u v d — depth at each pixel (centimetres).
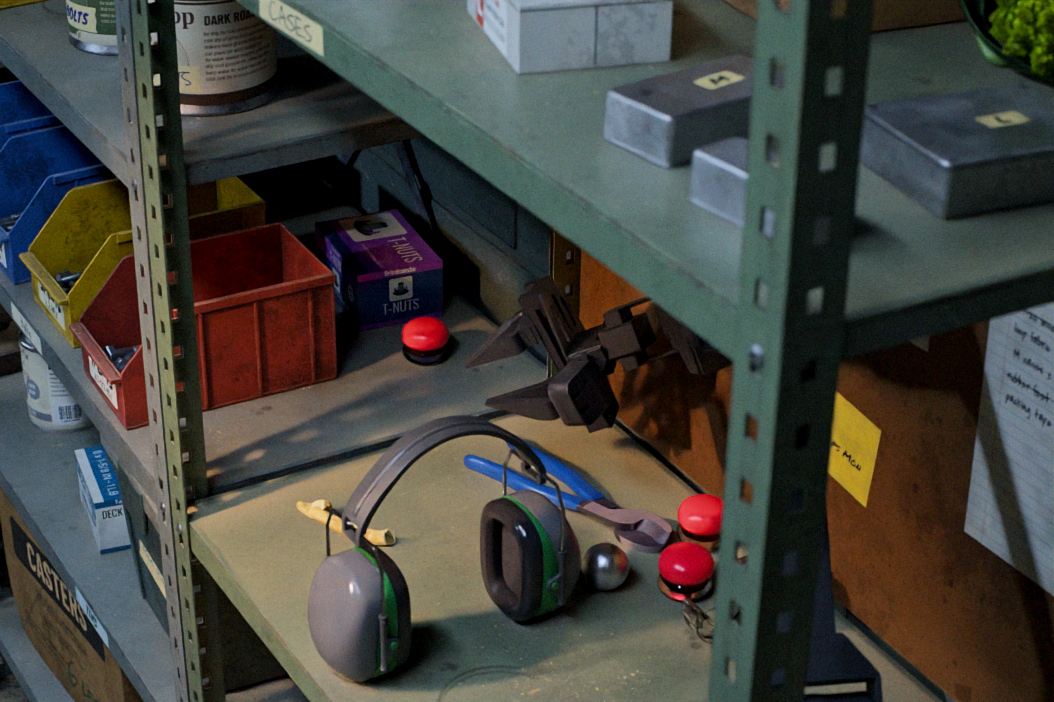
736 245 110.3
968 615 168.9
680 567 185.9
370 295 228.4
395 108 133.3
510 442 174.5
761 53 95.9
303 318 215.6
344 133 190.6
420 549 194.9
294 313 214.8
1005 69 133.6
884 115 117.1
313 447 210.0
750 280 102.3
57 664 288.0
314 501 201.6
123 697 266.3
